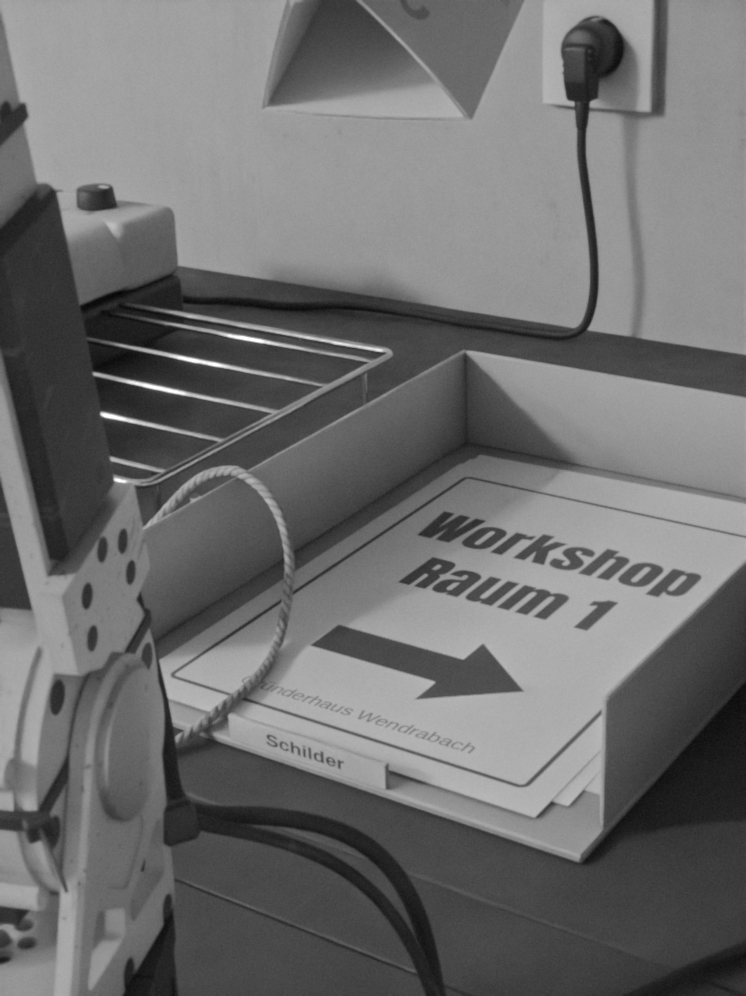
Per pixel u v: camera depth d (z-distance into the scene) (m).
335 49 0.774
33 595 0.434
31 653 0.441
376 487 0.968
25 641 0.443
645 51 1.142
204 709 0.763
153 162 1.424
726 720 0.749
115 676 0.458
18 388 0.402
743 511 0.938
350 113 0.747
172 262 1.235
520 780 0.702
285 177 1.354
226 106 1.362
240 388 1.161
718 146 1.147
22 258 0.393
